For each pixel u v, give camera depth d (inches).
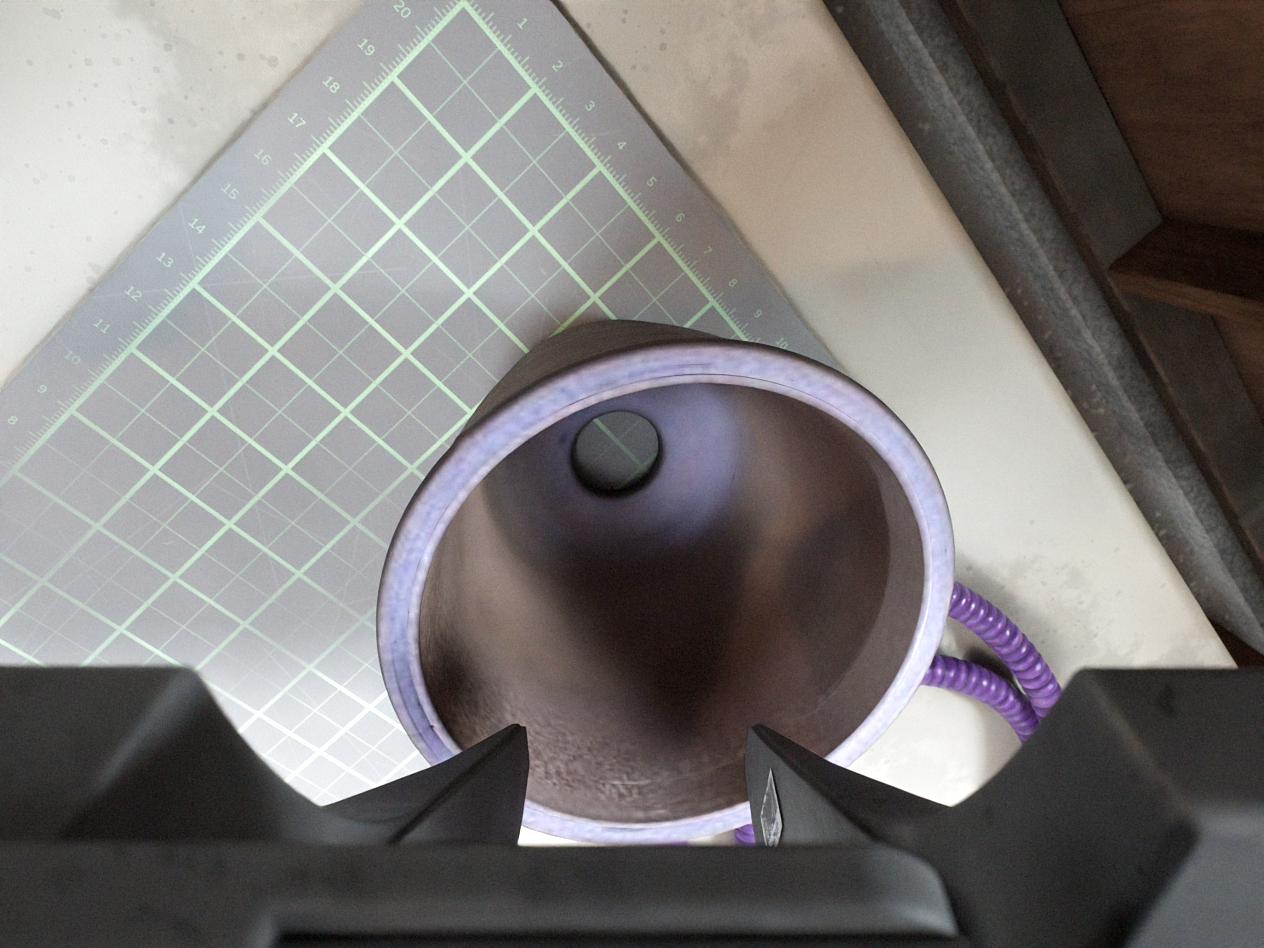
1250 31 26.63
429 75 7.99
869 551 7.40
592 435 9.85
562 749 7.56
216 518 9.42
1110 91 34.54
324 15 7.74
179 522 9.36
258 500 9.42
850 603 7.70
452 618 7.19
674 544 10.16
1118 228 37.66
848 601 7.73
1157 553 12.51
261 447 9.18
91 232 8.12
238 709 10.51
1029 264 40.80
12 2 7.28
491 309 9.02
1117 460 47.90
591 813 7.10
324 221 8.35
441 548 6.66
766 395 7.99
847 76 8.82
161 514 9.29
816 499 8.24
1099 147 35.91
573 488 9.73
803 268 9.60
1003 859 2.17
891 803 3.62
